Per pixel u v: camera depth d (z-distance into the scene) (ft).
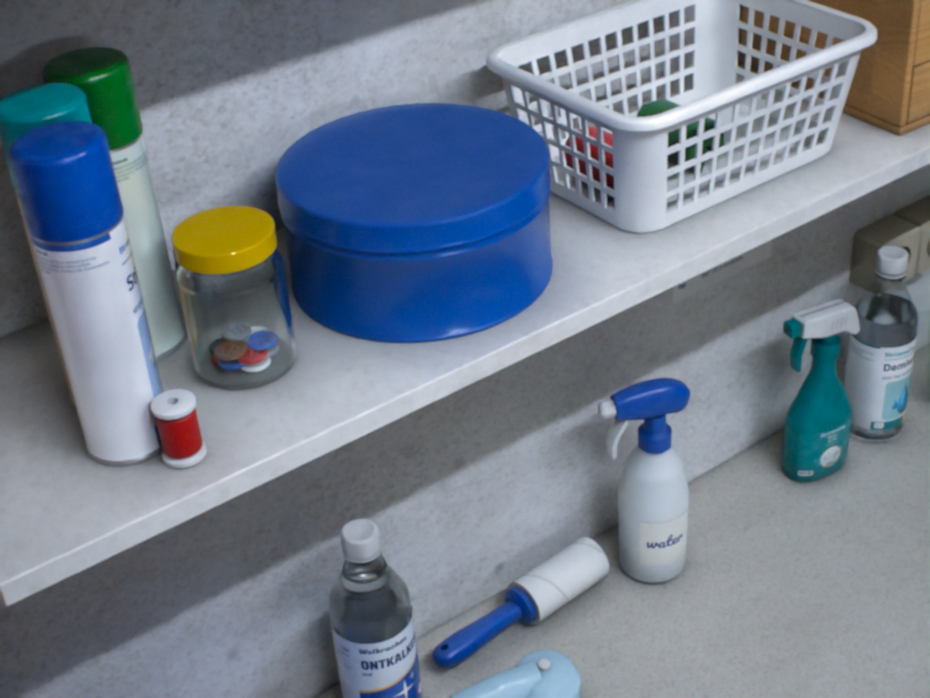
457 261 3.106
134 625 3.993
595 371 4.763
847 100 4.052
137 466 2.885
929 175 5.511
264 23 3.422
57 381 3.167
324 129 3.469
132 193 2.991
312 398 3.049
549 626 4.781
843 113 4.083
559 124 3.562
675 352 4.990
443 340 3.208
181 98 3.371
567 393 4.722
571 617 4.810
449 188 3.164
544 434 4.741
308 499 4.200
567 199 3.723
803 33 4.101
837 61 3.639
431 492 4.520
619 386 4.877
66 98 2.732
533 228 3.223
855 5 3.892
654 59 4.044
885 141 3.914
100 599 3.877
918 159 3.866
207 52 3.361
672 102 3.869
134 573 3.912
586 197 3.639
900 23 3.780
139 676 4.089
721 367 5.200
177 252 2.949
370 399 3.032
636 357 4.866
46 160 2.506
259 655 4.358
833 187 3.706
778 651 4.616
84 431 2.884
